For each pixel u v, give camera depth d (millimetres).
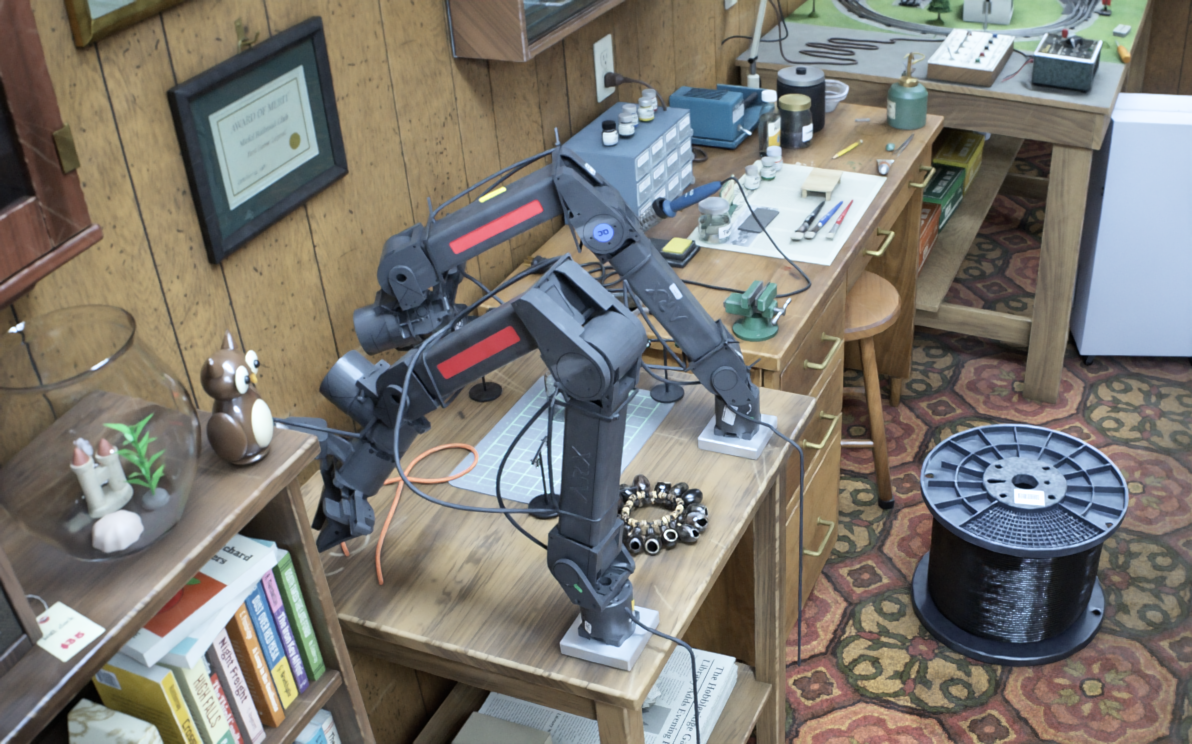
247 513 1148
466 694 2123
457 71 1868
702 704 2042
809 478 2302
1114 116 2920
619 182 2191
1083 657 2486
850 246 2202
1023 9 3249
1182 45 4340
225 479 1172
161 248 1379
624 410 1253
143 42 1272
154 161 1335
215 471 1182
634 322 1209
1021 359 3365
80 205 1101
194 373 1481
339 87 1614
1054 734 2329
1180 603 2606
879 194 2377
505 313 1188
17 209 1032
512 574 1542
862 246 2252
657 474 1698
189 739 1212
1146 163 2962
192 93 1340
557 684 1413
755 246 2197
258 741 1324
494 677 1520
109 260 1307
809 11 3207
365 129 1690
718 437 1733
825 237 2224
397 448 1270
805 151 2545
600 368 1158
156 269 1382
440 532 1606
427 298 1553
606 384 1170
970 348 3409
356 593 1516
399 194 1805
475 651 1438
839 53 2913
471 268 2044
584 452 1254
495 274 2122
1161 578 2668
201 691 1211
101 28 1191
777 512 1904
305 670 1396
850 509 2861
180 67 1335
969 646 2481
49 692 952
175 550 1089
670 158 2296
